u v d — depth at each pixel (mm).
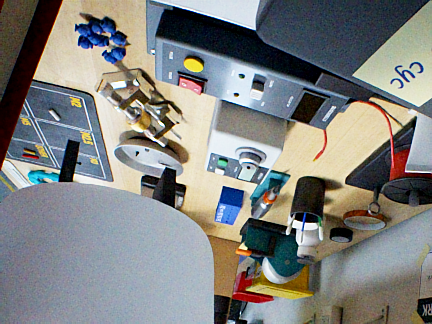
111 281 115
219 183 744
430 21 94
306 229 751
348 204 745
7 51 302
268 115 486
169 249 130
